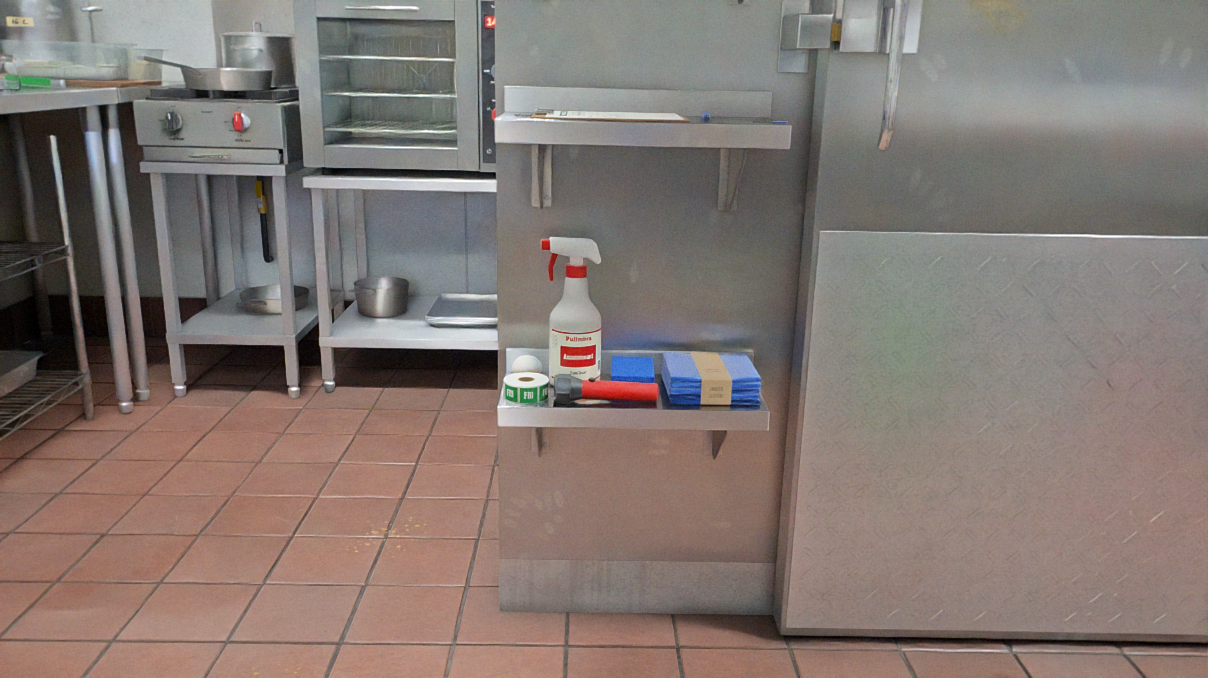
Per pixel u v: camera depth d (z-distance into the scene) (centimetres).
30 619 180.2
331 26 300.5
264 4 323.9
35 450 255.0
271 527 216.5
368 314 320.1
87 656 169.7
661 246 166.3
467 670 167.8
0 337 330.8
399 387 309.4
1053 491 170.0
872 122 152.2
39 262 340.8
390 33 316.5
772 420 175.4
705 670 169.2
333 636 176.7
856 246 157.4
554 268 167.2
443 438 268.7
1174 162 154.4
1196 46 149.5
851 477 168.9
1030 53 149.5
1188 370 164.0
